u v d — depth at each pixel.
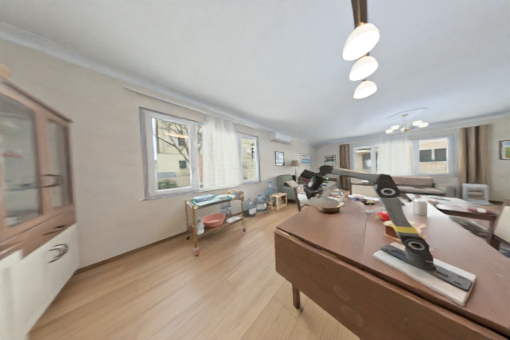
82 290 0.905
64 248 0.887
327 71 1.297
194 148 1.777
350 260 0.471
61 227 0.869
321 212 0.955
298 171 4.224
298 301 0.752
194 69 1.229
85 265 1.084
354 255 0.487
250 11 0.786
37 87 0.944
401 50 1.080
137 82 1.339
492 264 0.428
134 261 1.184
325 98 1.809
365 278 0.417
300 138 4.229
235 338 0.628
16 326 0.495
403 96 1.808
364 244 0.554
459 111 2.378
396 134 3.653
